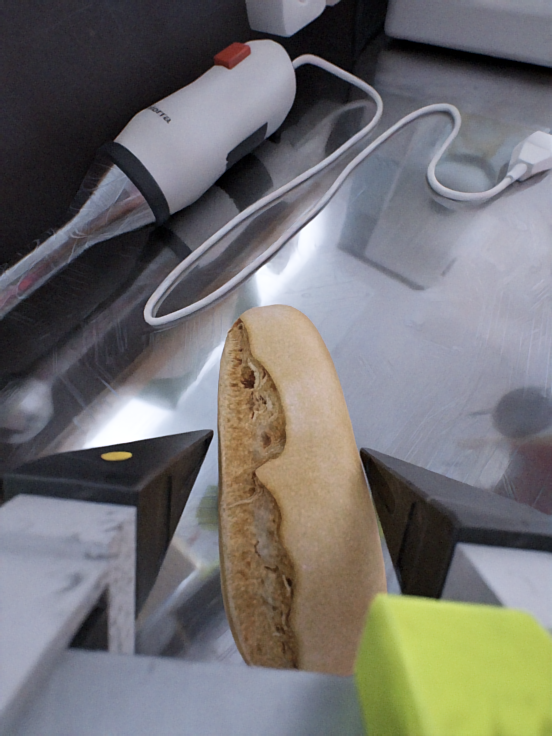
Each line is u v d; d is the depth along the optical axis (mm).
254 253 199
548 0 228
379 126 245
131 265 206
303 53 292
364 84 260
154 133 169
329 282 183
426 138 233
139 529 52
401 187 212
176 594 123
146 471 56
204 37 211
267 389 103
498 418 140
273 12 214
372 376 154
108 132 197
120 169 165
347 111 259
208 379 163
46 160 179
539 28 233
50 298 200
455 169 215
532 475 128
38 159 176
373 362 158
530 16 231
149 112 171
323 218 207
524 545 51
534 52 244
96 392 166
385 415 145
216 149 194
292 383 98
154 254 208
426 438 139
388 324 166
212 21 210
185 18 196
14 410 167
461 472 132
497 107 241
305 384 99
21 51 147
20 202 180
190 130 178
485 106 243
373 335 164
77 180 198
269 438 102
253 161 242
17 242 190
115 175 166
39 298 201
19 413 166
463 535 51
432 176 207
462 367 152
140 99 201
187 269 199
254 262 189
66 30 155
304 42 285
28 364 179
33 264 161
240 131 203
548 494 125
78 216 167
